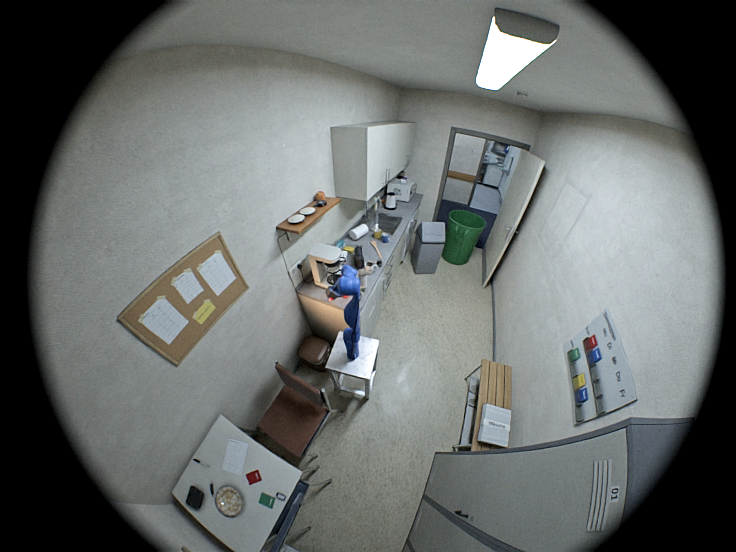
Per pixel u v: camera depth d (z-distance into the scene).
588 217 1.050
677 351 0.285
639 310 0.543
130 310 0.505
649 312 0.480
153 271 0.591
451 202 5.300
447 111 2.391
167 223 0.604
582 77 0.453
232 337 1.105
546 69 0.567
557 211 1.500
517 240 2.388
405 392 1.891
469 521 0.541
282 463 0.887
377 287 1.891
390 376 2.012
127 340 0.502
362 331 1.817
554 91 0.850
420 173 3.190
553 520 0.232
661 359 0.355
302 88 0.978
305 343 1.877
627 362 0.532
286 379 1.273
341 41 0.684
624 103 0.420
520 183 2.186
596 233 0.954
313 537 0.913
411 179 3.072
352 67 1.259
